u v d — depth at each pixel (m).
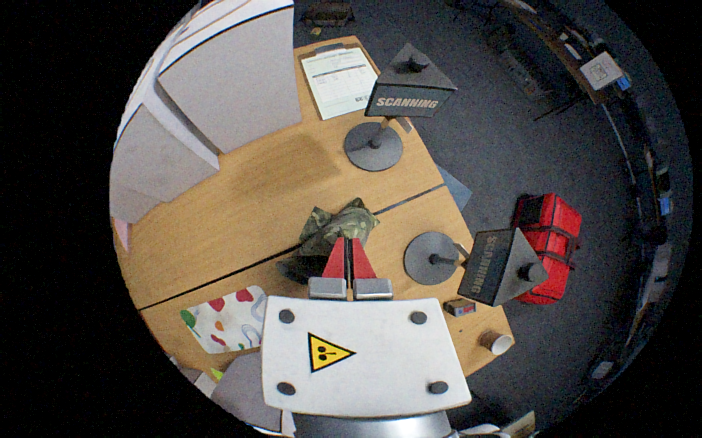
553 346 1.522
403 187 0.629
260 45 0.245
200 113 0.296
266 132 0.539
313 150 0.582
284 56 0.308
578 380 1.630
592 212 1.969
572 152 2.019
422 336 0.071
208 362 0.317
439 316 0.080
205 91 0.254
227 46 0.196
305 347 0.059
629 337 1.128
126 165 0.141
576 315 1.674
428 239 0.609
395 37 1.653
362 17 1.627
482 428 0.191
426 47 1.715
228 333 0.399
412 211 0.623
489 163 1.611
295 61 0.613
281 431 0.078
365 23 1.614
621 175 2.545
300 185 0.557
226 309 0.421
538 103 1.997
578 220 1.226
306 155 0.574
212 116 0.333
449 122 1.585
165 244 0.383
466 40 1.914
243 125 0.442
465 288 0.349
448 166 1.509
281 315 0.066
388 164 0.620
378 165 0.611
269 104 0.429
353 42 0.687
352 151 0.599
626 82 1.770
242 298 0.448
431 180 0.655
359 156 0.601
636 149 3.521
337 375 0.051
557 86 2.285
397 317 0.078
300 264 0.229
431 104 0.365
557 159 1.890
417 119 1.518
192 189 0.455
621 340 2.322
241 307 0.440
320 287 0.091
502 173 1.630
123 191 0.176
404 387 0.050
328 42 0.661
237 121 0.412
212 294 0.418
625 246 2.279
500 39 1.847
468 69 1.786
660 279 1.653
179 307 0.349
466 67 1.785
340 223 0.176
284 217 0.531
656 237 1.486
